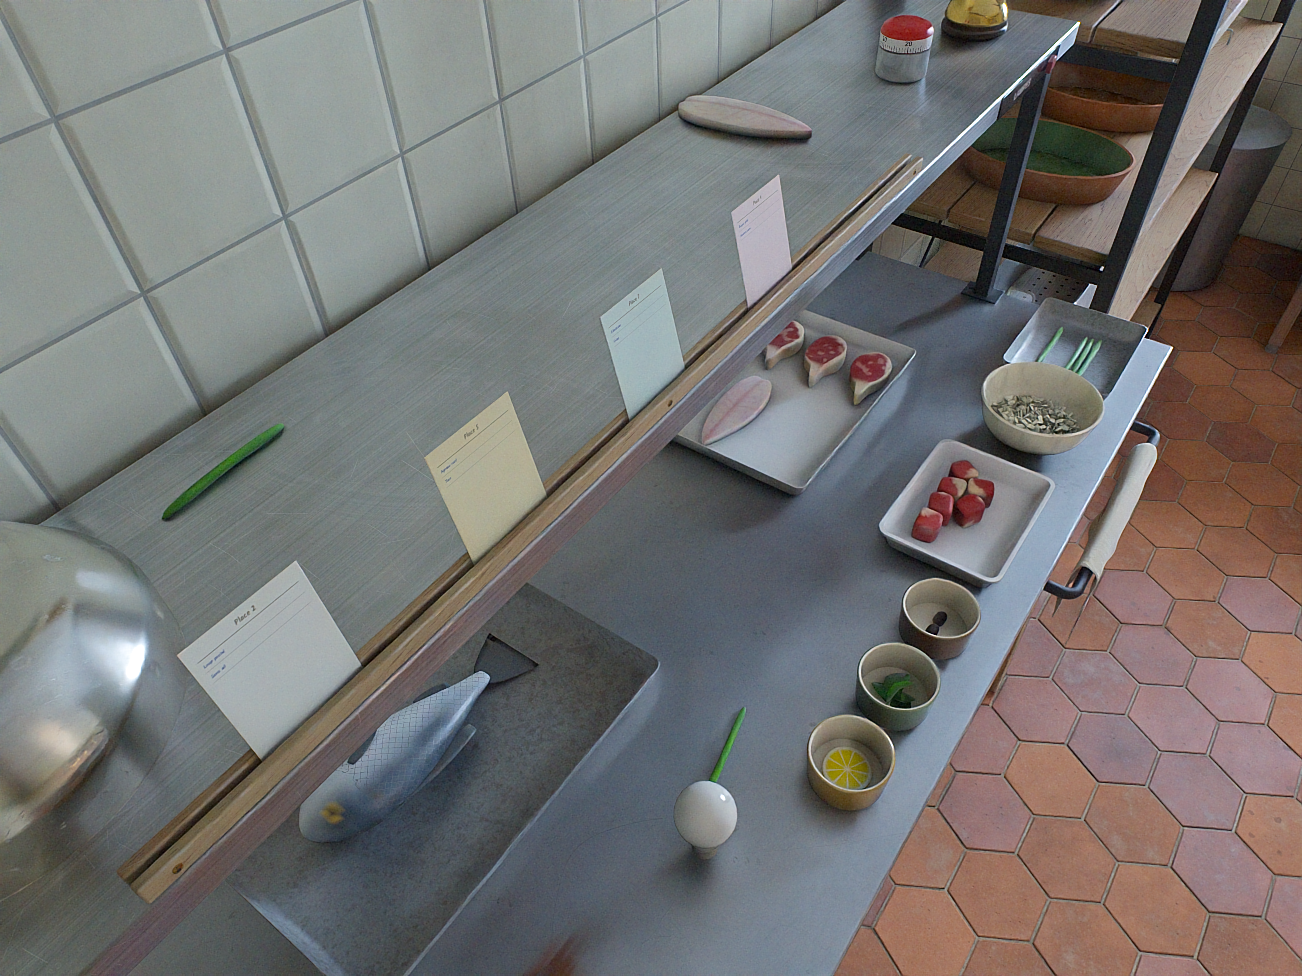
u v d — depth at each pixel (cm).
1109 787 188.1
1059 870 176.9
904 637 106.3
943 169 101.8
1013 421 128.7
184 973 85.0
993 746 195.3
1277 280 309.3
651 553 118.1
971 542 117.0
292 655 50.7
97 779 48.3
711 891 88.3
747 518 121.6
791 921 86.1
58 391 65.7
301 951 83.1
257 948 86.3
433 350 78.3
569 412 72.0
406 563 61.9
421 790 96.5
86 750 47.5
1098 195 164.3
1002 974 164.6
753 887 88.4
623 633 109.6
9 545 51.9
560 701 103.2
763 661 106.1
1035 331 146.6
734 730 99.3
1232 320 294.5
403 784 92.6
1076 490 122.8
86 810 48.3
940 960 166.6
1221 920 169.6
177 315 70.7
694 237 89.3
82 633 49.4
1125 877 175.5
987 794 188.0
